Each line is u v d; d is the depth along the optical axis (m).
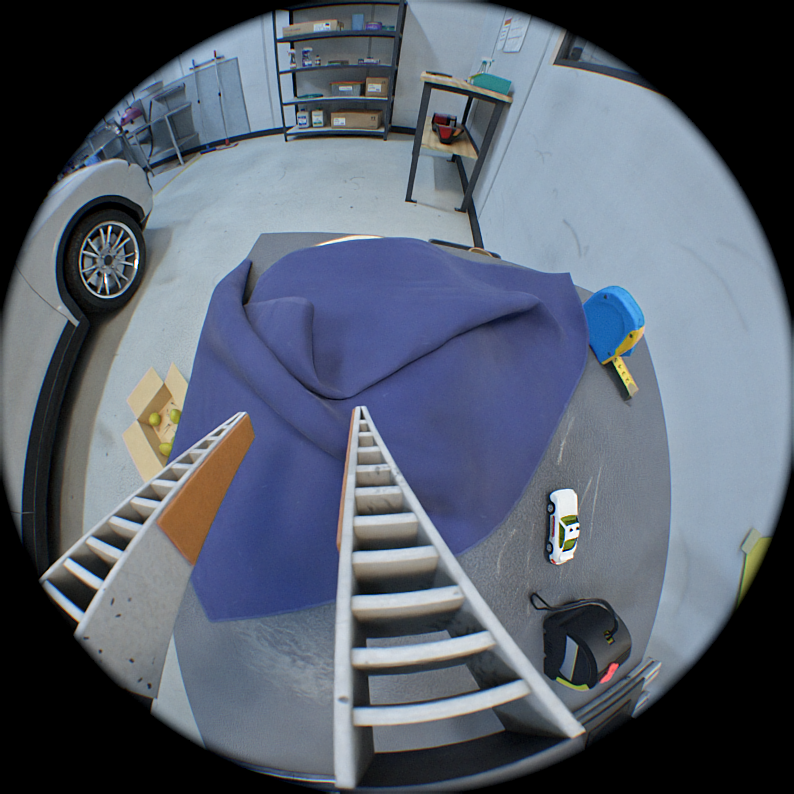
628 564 0.180
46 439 0.483
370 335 0.187
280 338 0.147
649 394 0.259
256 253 0.257
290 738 0.086
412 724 0.111
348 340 0.188
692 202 0.156
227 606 0.139
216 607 0.137
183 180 1.566
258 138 1.952
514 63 0.513
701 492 0.182
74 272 0.527
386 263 0.216
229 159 1.709
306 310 0.148
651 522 0.199
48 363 0.481
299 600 0.153
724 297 0.151
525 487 0.201
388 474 0.062
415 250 0.224
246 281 0.242
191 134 1.584
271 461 0.187
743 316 0.123
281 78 1.237
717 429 0.174
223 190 1.454
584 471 0.213
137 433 0.729
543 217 0.660
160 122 1.172
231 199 1.401
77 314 0.629
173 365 0.805
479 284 0.251
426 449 0.167
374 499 0.053
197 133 1.600
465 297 0.192
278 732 0.088
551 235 0.630
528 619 0.161
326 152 1.745
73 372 0.829
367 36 0.856
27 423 0.350
